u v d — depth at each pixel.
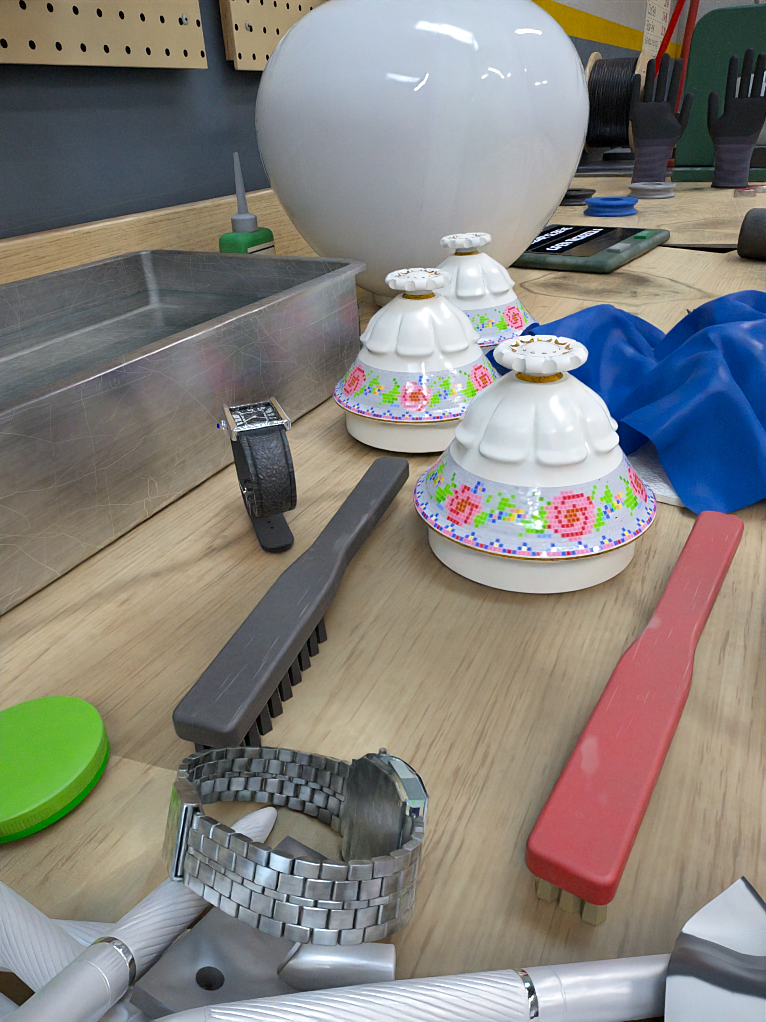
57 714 0.232
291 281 0.540
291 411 0.466
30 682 0.266
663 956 0.157
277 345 0.439
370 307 0.742
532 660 0.265
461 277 0.521
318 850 0.201
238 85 0.798
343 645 0.277
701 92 1.569
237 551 0.340
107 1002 0.128
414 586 0.309
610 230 0.999
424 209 0.590
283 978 0.160
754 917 0.166
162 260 0.585
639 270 0.844
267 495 0.311
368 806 0.187
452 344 0.404
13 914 0.154
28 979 0.145
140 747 0.236
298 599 0.264
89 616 0.300
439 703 0.248
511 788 0.217
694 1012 0.138
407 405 0.402
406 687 0.255
